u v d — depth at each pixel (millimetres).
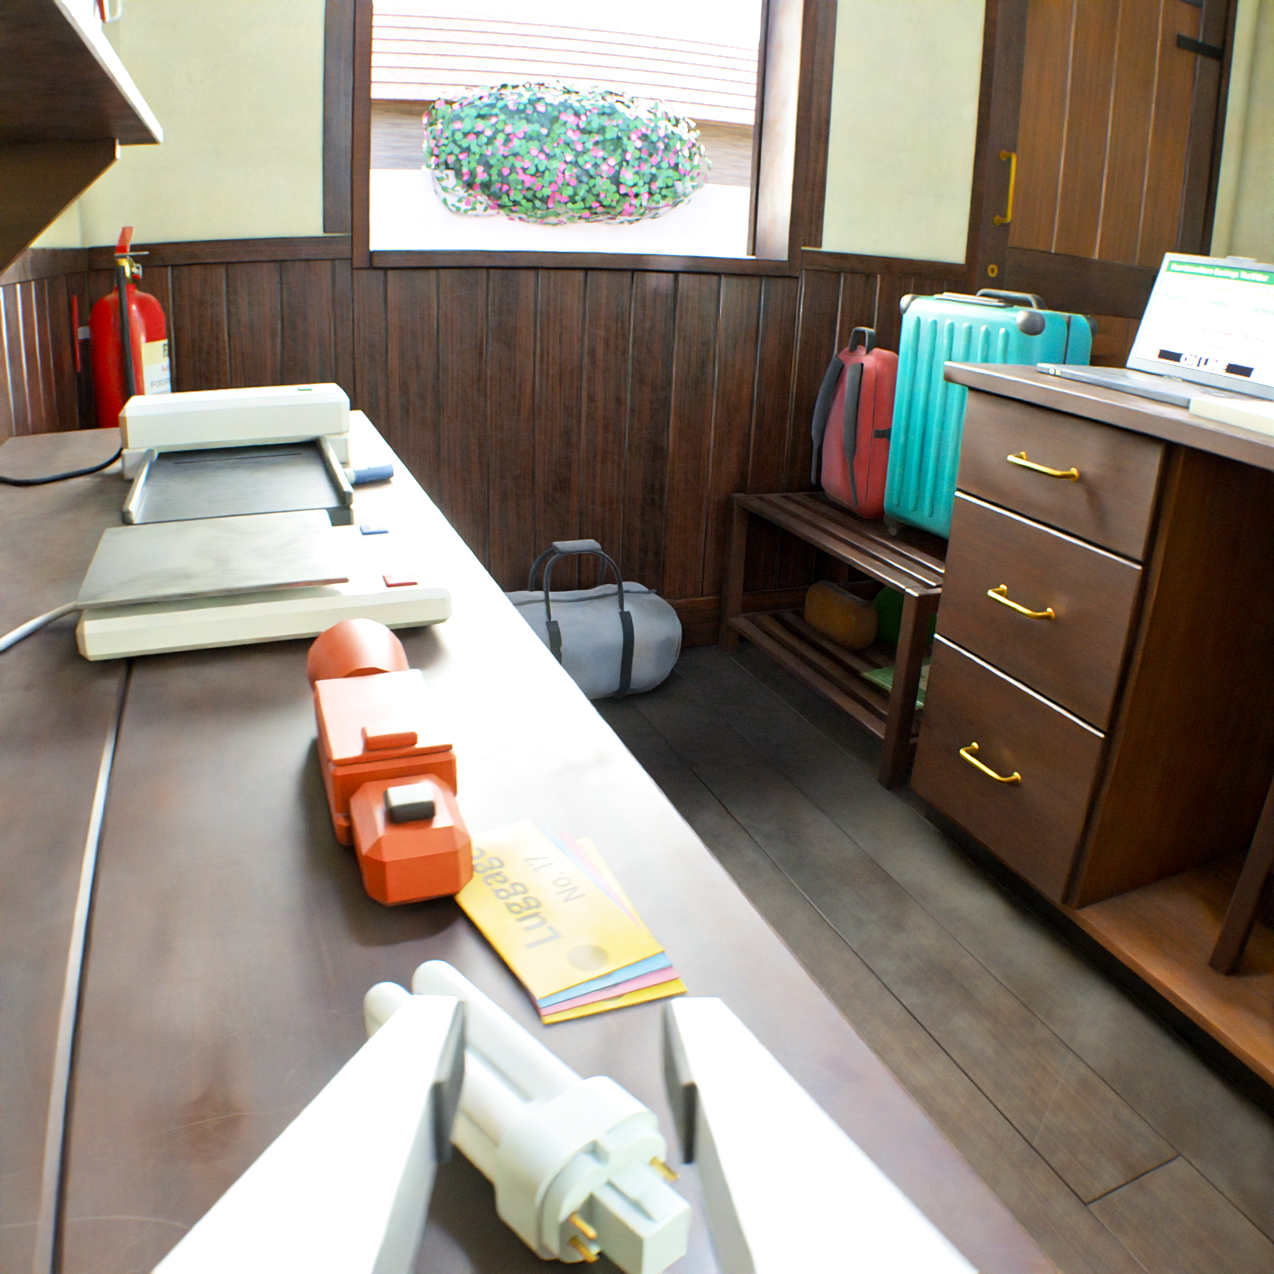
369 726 359
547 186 11262
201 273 1910
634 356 2336
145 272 1864
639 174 11732
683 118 12012
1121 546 1322
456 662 524
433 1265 205
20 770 393
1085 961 1512
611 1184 201
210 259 1900
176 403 880
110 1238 199
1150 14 2522
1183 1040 1334
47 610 569
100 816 371
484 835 370
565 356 2274
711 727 2254
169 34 1711
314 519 632
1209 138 2751
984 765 1646
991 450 1550
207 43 1746
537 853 361
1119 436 1300
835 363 2339
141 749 419
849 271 2453
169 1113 238
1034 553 1487
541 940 315
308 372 2070
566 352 2272
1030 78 2461
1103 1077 1273
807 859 1778
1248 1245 998
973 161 2480
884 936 1576
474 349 2190
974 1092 1257
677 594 2612
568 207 11582
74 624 550
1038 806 1529
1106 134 2615
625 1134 206
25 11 420
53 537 711
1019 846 1578
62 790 382
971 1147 1167
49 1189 210
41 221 970
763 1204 96
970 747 1661
